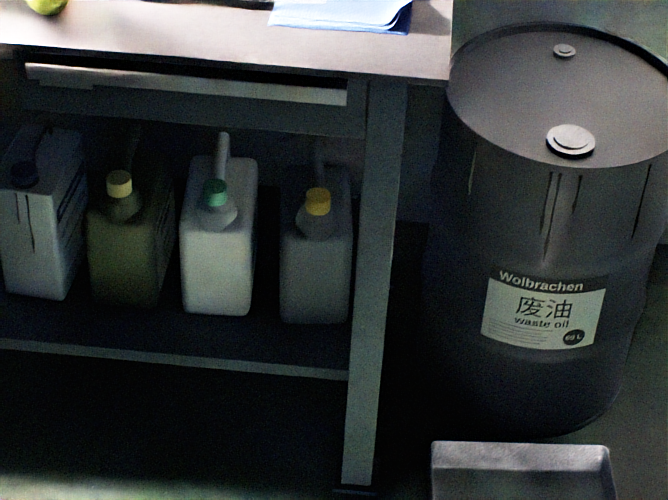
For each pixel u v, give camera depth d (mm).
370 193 1844
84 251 2377
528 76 2153
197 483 2261
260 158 2556
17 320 2265
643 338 2557
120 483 2254
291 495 2251
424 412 2398
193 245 2178
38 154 2221
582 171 1966
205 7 1773
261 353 2233
